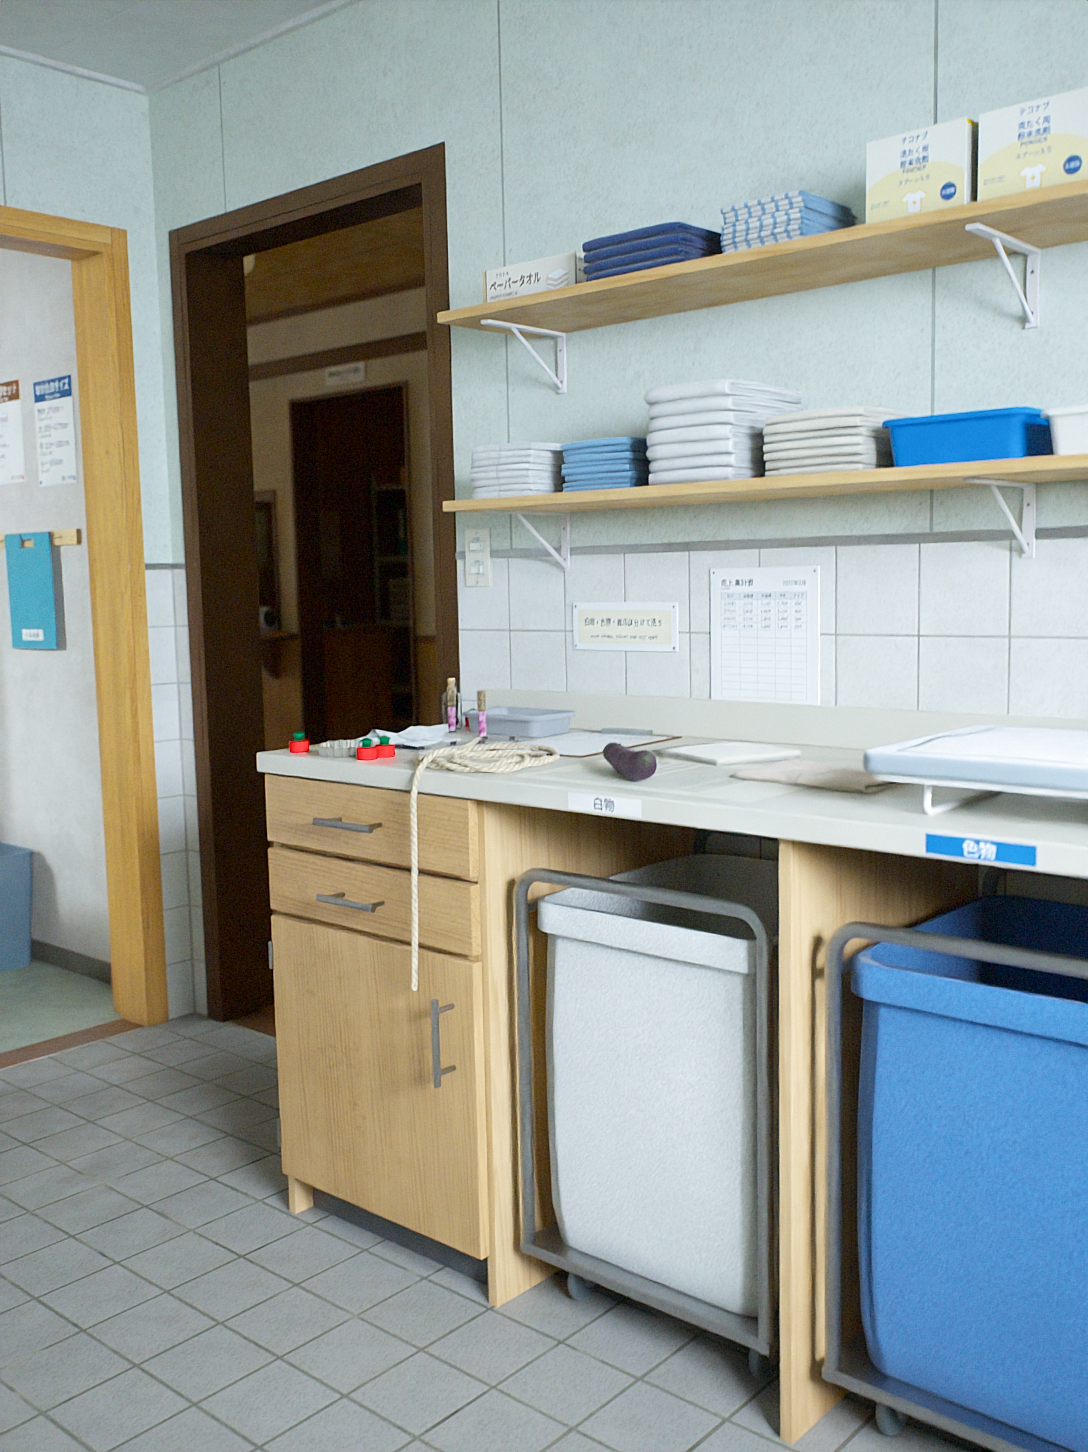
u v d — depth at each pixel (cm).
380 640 686.0
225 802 356.7
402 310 573.7
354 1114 232.2
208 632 349.7
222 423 349.3
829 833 164.6
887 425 195.4
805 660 232.7
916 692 220.2
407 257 526.0
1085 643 201.5
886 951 180.2
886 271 212.8
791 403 225.0
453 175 276.5
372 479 809.9
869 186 197.7
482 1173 213.6
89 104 331.0
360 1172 232.7
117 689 351.0
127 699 348.3
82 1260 234.6
